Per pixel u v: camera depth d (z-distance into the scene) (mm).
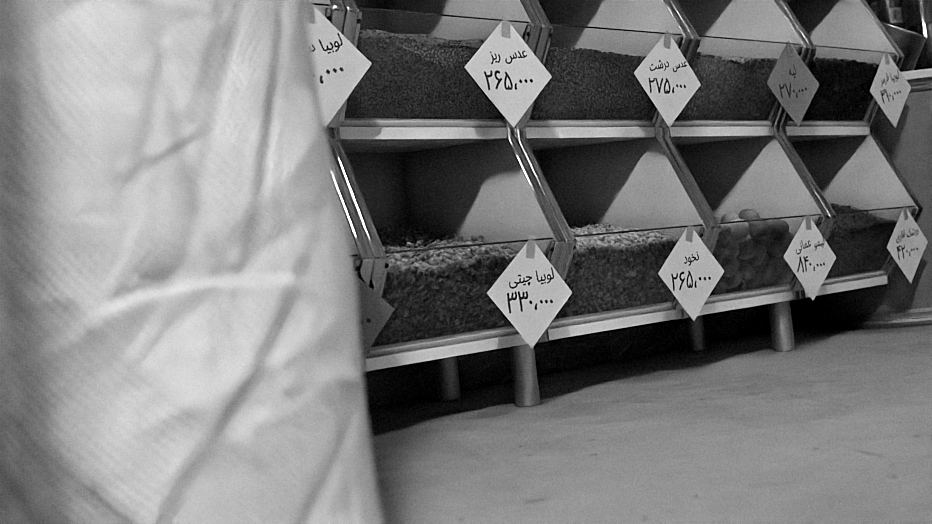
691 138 1614
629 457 929
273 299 421
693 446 949
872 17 1820
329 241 459
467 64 1201
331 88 1090
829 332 1946
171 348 389
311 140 465
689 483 799
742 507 707
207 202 405
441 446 1108
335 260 461
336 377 446
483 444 1090
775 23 1654
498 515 762
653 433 1042
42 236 372
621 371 1659
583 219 1656
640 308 1457
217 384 397
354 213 1120
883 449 841
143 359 383
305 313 433
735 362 1611
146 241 387
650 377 1532
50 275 371
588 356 1789
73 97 379
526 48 1260
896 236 1735
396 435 1227
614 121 1456
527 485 857
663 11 1469
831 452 855
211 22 418
